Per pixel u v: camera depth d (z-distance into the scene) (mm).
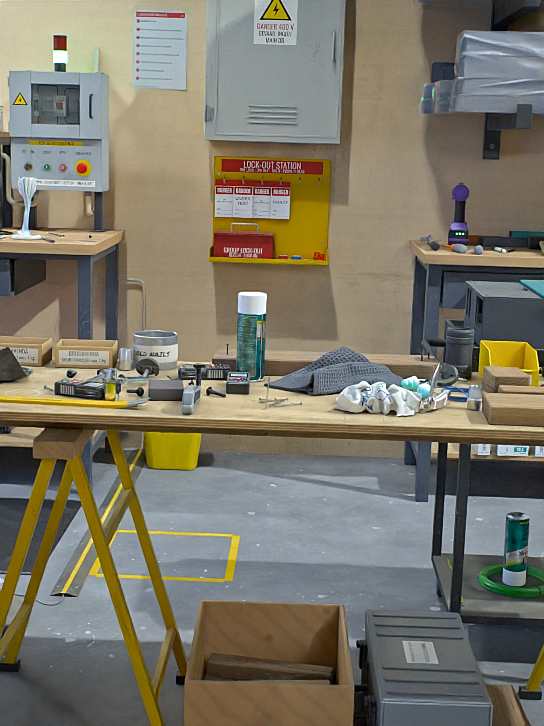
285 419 2194
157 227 4696
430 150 4602
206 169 4646
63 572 3458
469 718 2310
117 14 4546
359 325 4742
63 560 3559
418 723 2314
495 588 3052
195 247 4706
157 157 4644
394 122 4586
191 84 4586
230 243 4559
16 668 2808
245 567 3546
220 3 4388
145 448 4557
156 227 4696
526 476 4622
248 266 4713
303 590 3379
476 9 4402
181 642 2772
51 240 4029
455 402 2383
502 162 4601
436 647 2556
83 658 2897
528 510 4189
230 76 4437
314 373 2391
